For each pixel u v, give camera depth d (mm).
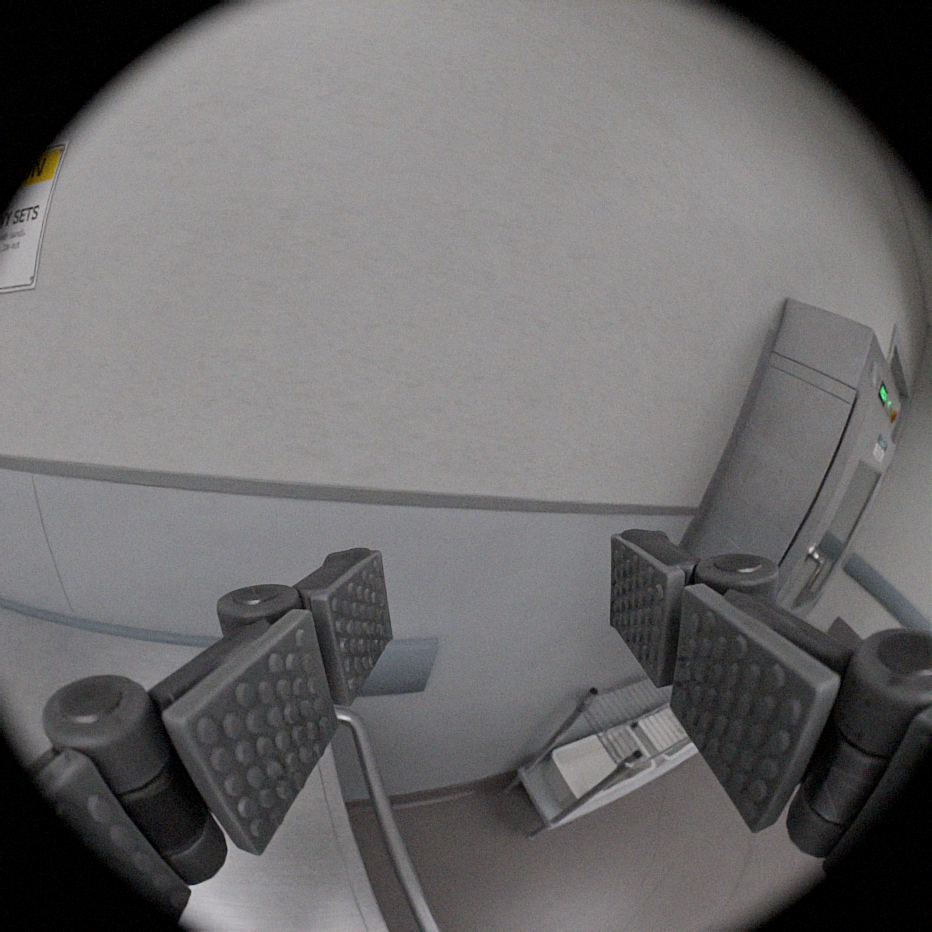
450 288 425
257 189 298
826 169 496
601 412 582
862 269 707
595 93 340
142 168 226
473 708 866
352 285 387
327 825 301
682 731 1389
